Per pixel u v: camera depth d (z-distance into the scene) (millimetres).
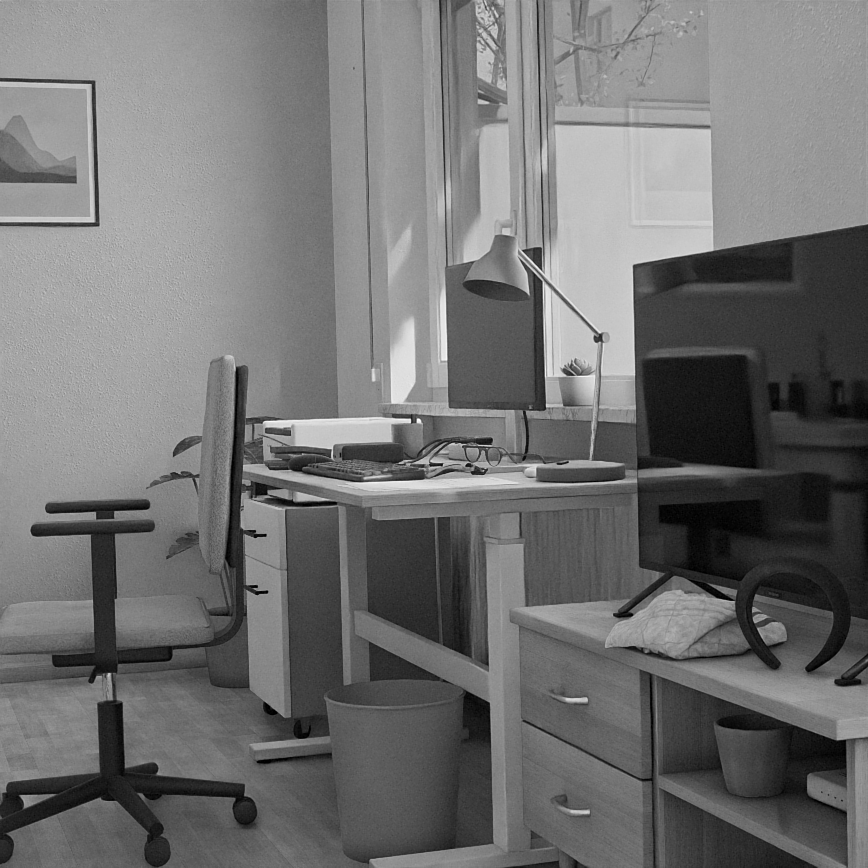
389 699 3304
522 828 3014
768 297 2371
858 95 2503
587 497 3055
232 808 3424
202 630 3155
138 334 5214
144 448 5229
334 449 3931
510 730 3001
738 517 2479
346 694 3261
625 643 2339
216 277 5290
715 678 2122
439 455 4508
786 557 2148
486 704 4522
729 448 2498
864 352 2144
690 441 2618
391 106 4840
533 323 3236
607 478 3031
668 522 2702
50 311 5124
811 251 2257
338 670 4187
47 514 5136
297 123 5363
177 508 5268
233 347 5314
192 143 5254
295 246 5372
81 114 5126
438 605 4203
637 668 2368
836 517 2222
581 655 2558
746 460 2449
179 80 5235
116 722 3337
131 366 5209
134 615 3229
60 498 5148
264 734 4263
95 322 5169
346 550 3977
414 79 4861
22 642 3090
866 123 2486
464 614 4362
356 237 5154
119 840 3296
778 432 2359
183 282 5256
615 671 2440
